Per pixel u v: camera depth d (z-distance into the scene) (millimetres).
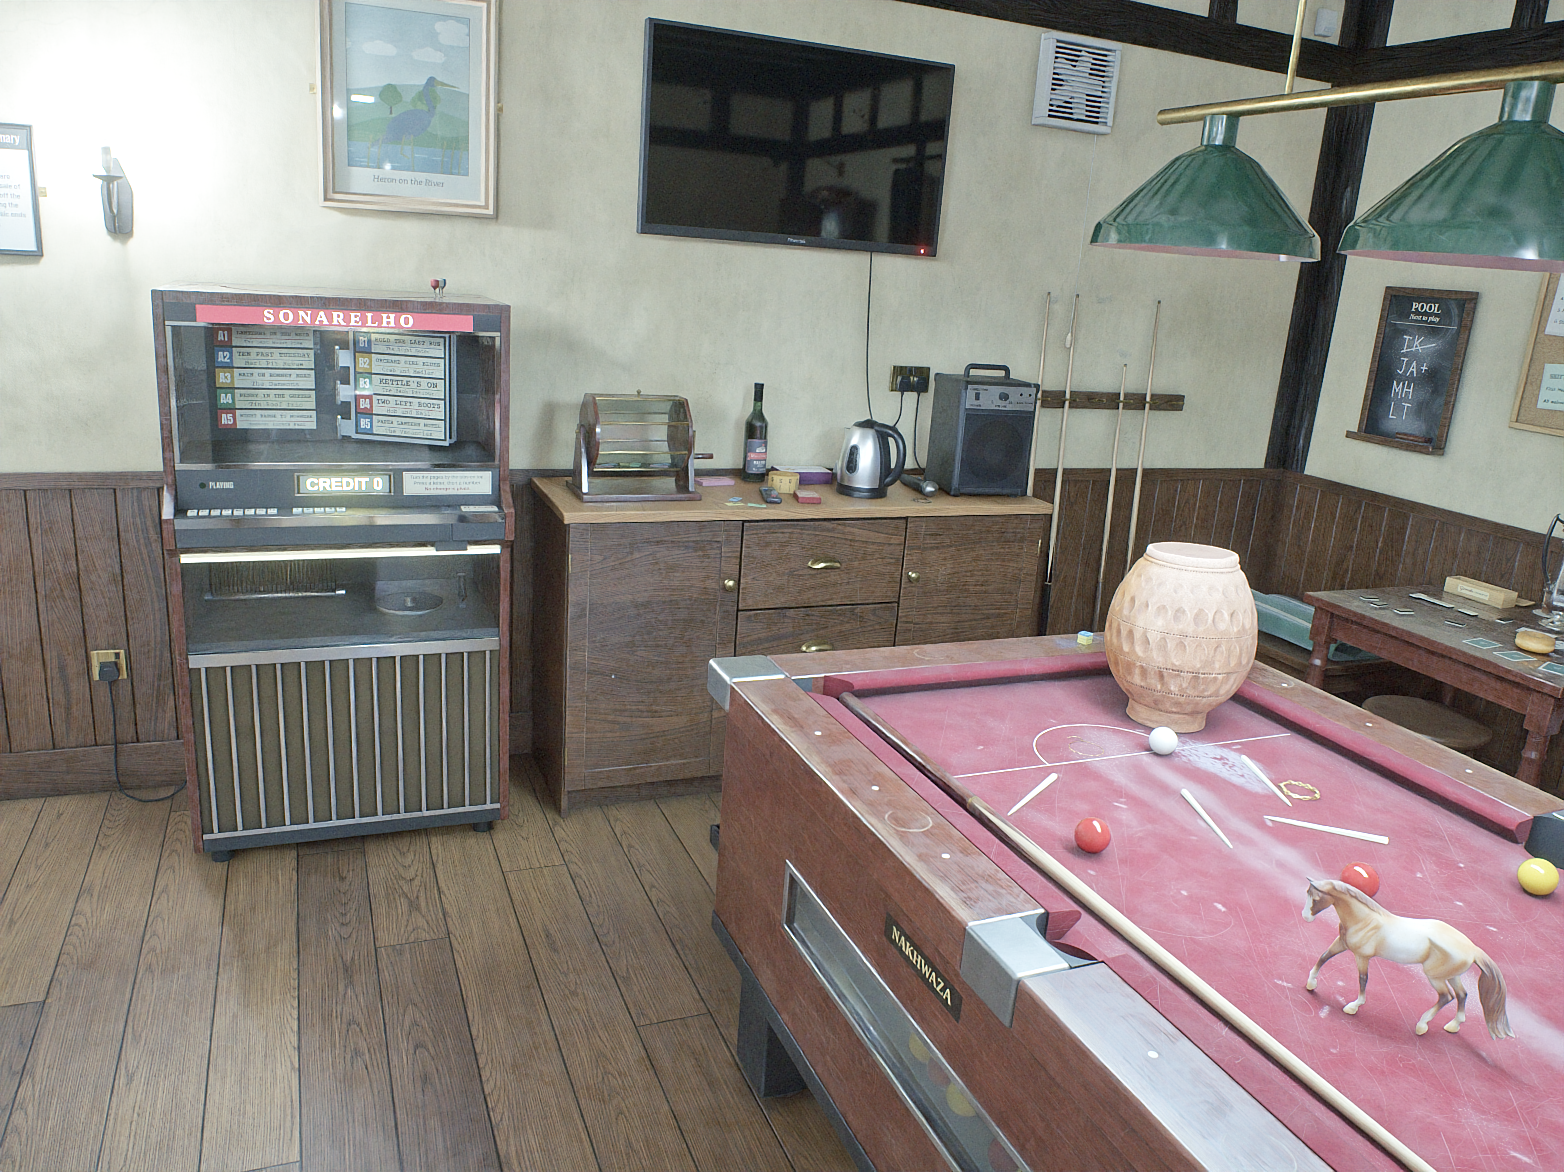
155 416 2941
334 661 2770
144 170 2776
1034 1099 1226
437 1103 2096
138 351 2883
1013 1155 1263
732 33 3117
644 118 3094
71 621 3000
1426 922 1198
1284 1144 980
